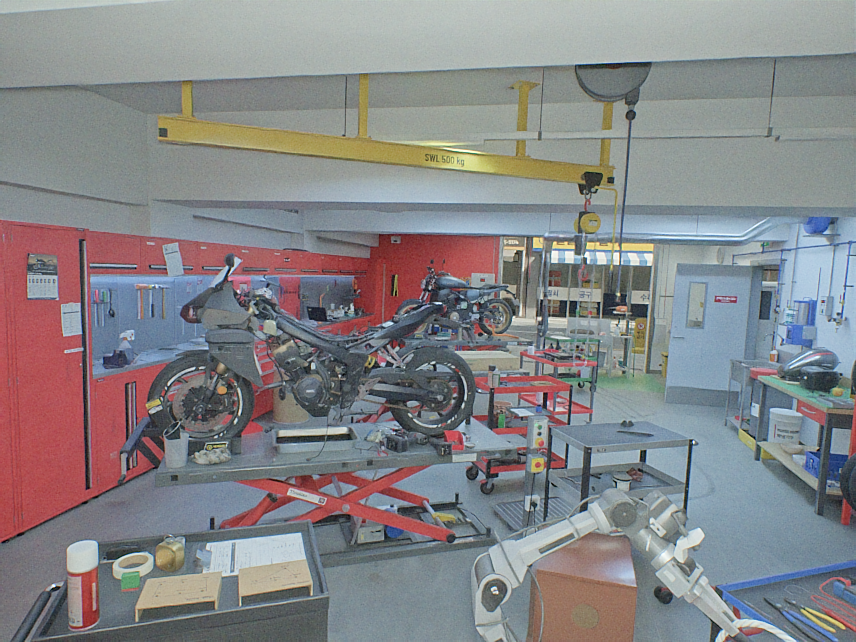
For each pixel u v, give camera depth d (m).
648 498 1.024
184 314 3.120
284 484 3.183
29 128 3.706
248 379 3.127
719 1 1.053
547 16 1.141
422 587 3.131
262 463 3.097
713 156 3.844
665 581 0.971
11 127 3.583
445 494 4.453
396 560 3.412
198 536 1.772
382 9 1.138
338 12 1.158
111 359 4.238
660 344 10.506
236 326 3.117
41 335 3.564
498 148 4.154
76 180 4.097
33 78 1.663
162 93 4.164
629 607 2.447
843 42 1.210
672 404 8.005
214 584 1.464
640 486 3.403
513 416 4.643
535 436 3.301
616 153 3.978
